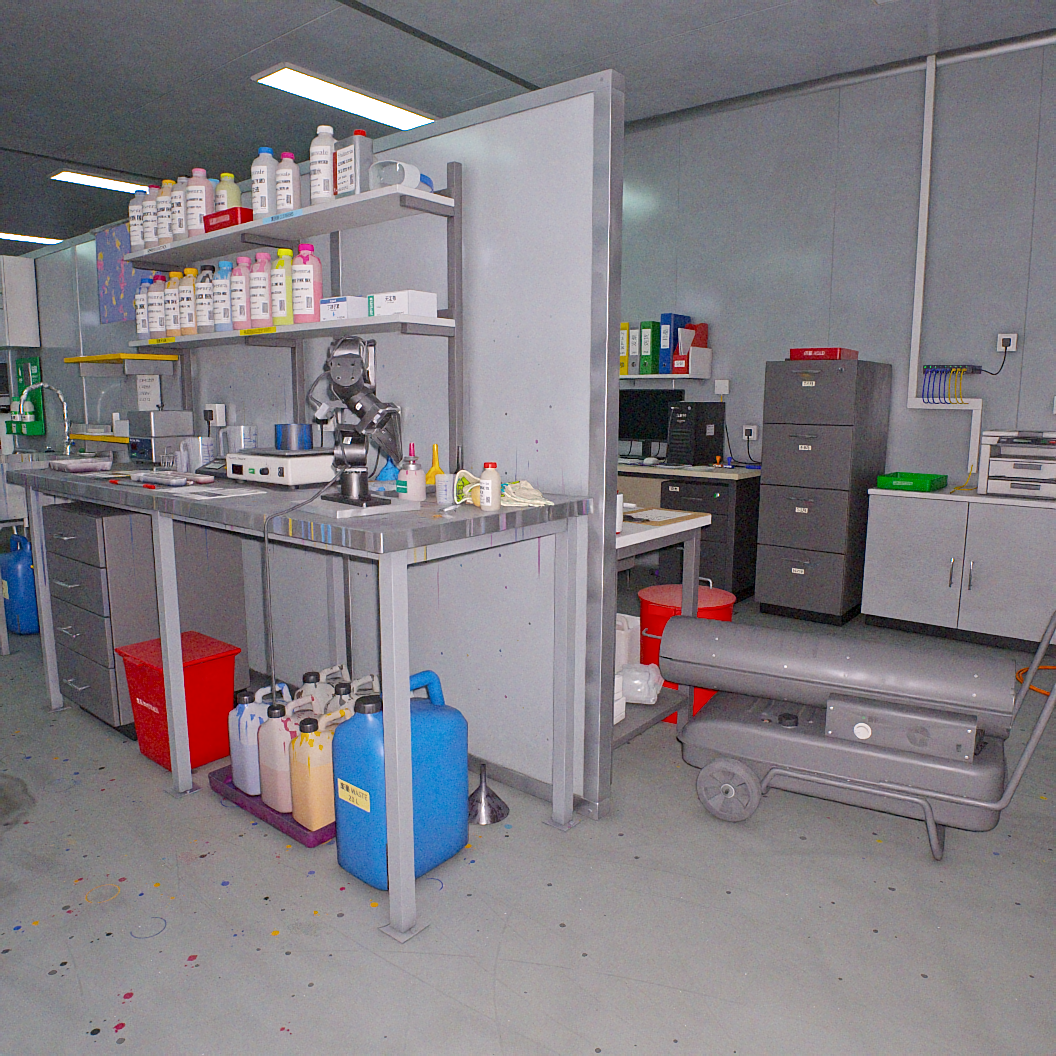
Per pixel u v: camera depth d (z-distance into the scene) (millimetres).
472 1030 1413
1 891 1784
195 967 1561
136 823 2099
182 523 2655
